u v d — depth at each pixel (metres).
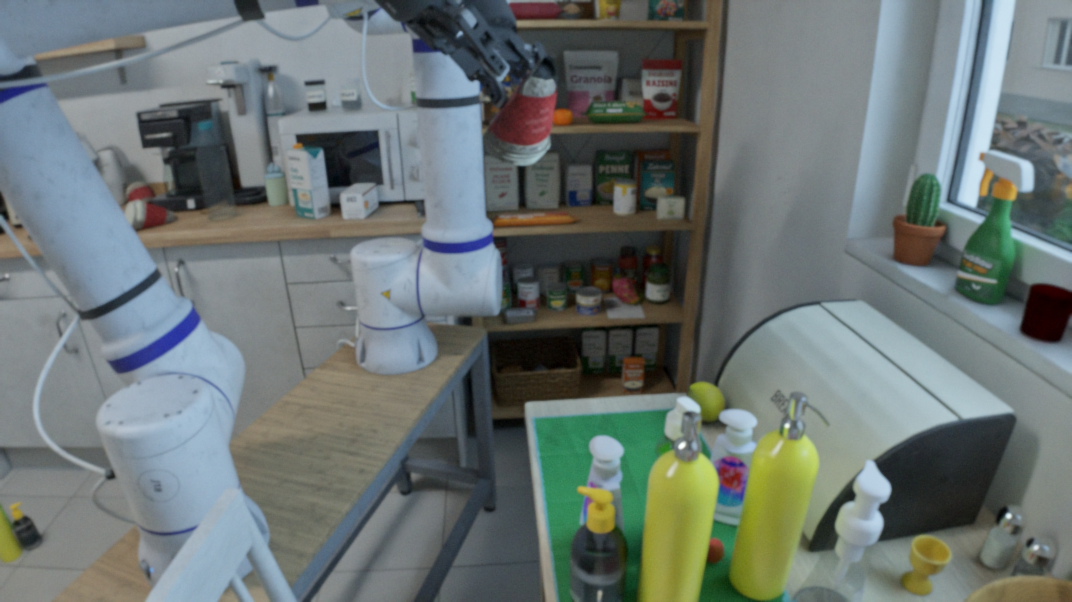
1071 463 0.653
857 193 1.124
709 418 0.982
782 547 0.628
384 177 1.732
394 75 1.976
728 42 1.681
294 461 1.092
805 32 1.253
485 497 1.747
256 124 1.855
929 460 0.686
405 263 1.322
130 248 0.817
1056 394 0.679
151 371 0.842
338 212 1.708
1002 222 0.816
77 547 1.638
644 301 2.166
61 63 1.834
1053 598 0.555
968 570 0.680
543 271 2.192
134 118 1.941
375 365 1.381
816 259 1.284
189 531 0.774
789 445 0.595
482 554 1.683
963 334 0.850
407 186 1.749
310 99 1.734
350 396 1.303
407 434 1.192
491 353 2.244
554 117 1.766
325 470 1.069
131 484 0.729
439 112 1.156
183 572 0.540
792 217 1.383
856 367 0.822
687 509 0.566
